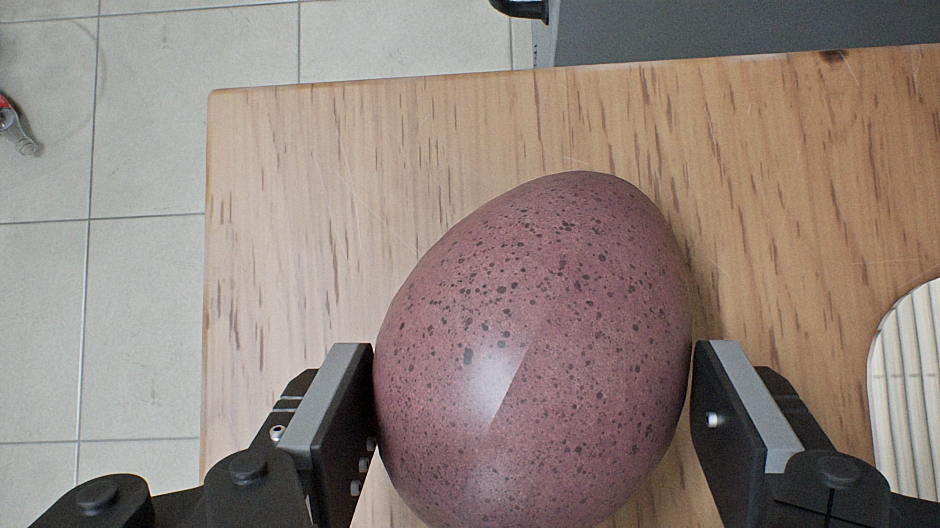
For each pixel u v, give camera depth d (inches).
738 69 6.89
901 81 6.76
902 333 6.34
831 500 3.39
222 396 6.83
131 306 37.87
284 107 7.20
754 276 6.60
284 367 6.82
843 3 16.70
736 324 6.56
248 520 3.45
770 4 16.64
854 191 6.64
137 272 38.11
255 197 7.08
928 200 6.58
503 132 6.98
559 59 19.19
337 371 4.91
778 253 6.62
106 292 38.08
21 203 39.18
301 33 39.33
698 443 5.20
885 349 6.34
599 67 7.02
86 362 37.62
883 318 6.44
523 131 6.97
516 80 7.05
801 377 6.45
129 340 37.61
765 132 6.79
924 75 6.75
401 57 38.68
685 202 6.75
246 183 7.11
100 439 36.98
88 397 37.35
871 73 6.79
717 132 6.82
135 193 38.75
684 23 17.42
